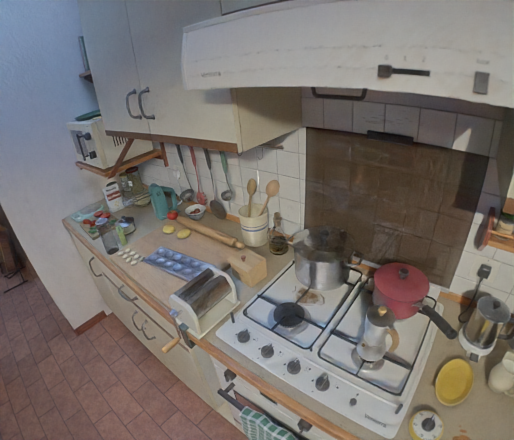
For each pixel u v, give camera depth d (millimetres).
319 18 342
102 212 1604
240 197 1337
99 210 1696
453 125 635
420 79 290
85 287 1938
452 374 614
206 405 1471
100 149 1333
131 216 1610
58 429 1306
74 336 1953
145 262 1179
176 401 1500
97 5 863
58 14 1285
